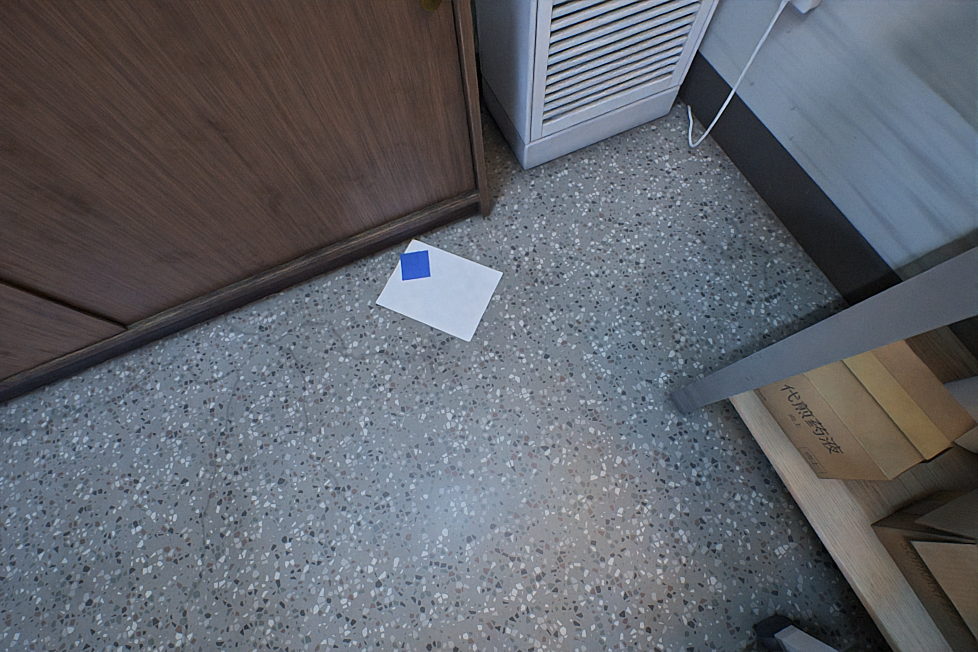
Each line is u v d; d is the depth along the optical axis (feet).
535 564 2.755
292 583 2.765
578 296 3.390
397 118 2.470
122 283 2.688
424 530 2.846
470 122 2.678
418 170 2.916
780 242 3.494
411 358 3.261
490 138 3.968
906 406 1.925
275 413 3.151
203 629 2.694
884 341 1.353
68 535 2.911
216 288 3.105
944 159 2.371
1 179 1.875
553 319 3.330
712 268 3.434
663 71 3.441
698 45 3.329
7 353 2.748
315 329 3.370
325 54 1.988
